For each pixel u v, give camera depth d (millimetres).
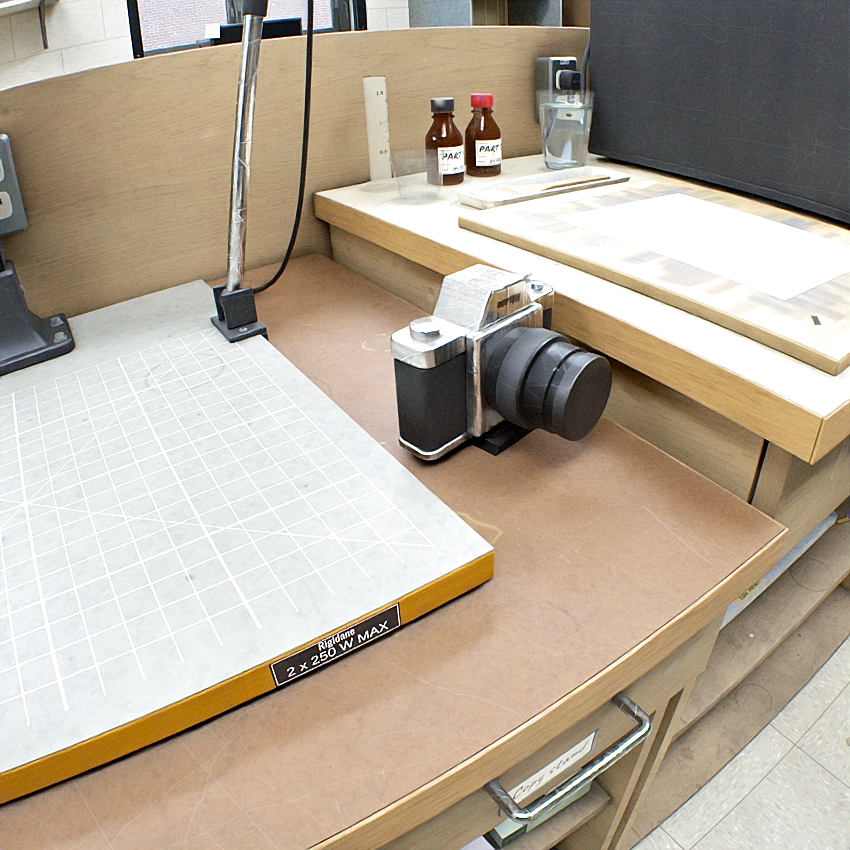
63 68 2397
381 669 316
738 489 433
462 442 461
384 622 321
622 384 502
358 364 589
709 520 394
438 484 440
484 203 697
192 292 692
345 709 297
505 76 905
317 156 811
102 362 560
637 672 332
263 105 742
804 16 588
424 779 264
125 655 290
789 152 679
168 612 314
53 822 238
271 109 750
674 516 400
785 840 868
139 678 279
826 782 942
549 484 434
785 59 632
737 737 938
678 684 459
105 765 267
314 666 307
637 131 859
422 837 336
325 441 438
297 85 753
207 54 677
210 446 439
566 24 3279
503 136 951
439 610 348
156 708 265
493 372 427
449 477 446
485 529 400
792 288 471
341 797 258
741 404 389
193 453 433
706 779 883
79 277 710
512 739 283
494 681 307
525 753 299
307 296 734
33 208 646
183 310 649
